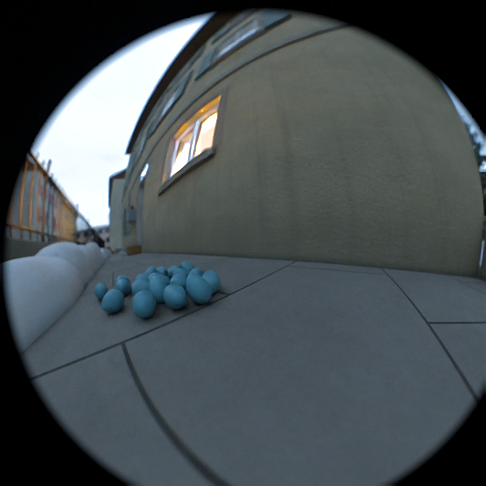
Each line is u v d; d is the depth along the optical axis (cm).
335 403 8.1
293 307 30.9
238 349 18.6
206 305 32.6
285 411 8.4
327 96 41.0
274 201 84.2
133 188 339.2
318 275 53.7
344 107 39.8
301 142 64.8
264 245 94.0
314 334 20.9
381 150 40.7
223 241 112.4
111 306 20.5
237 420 7.4
